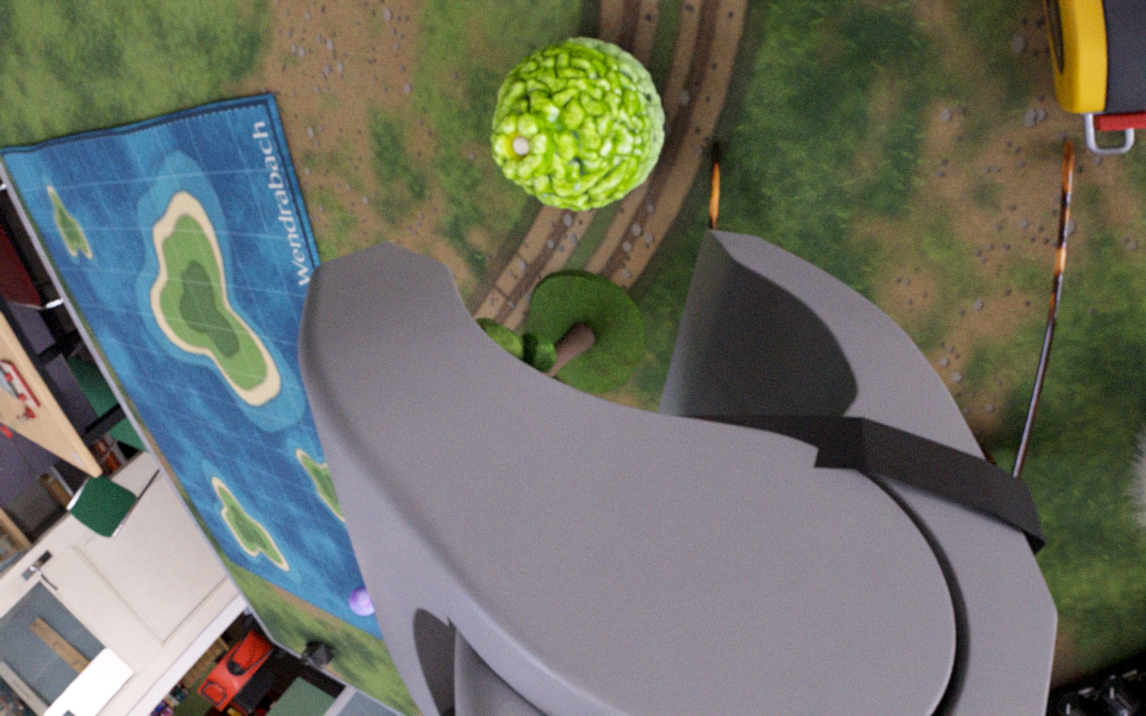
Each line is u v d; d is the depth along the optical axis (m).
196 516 0.931
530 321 0.355
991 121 0.178
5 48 0.355
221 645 5.835
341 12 0.255
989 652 0.059
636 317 0.321
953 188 0.203
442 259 0.354
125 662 2.651
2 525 2.994
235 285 0.459
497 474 0.065
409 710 1.093
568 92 0.200
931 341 0.253
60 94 0.375
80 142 0.404
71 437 1.545
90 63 0.339
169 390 0.654
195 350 0.562
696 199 0.260
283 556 0.845
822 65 0.194
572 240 0.306
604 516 0.064
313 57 0.281
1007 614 0.062
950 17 0.160
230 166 0.363
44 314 2.662
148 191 0.418
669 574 0.060
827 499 0.068
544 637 0.056
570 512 0.063
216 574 3.003
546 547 0.061
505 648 0.058
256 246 0.413
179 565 2.788
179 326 0.544
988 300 0.227
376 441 0.067
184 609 2.885
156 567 2.676
